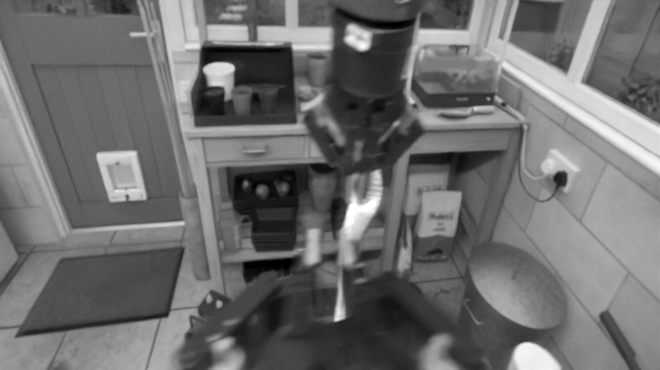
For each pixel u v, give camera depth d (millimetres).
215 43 1540
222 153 1390
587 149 1301
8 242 1848
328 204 1931
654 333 1085
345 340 133
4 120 1717
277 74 1689
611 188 1211
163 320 1732
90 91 1821
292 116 1376
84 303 1766
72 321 1688
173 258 2025
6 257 1832
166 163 2074
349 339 133
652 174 1076
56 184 2009
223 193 1993
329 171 1971
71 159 1966
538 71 1588
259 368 121
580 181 1336
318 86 1705
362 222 389
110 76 1805
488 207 1790
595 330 1292
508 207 1764
